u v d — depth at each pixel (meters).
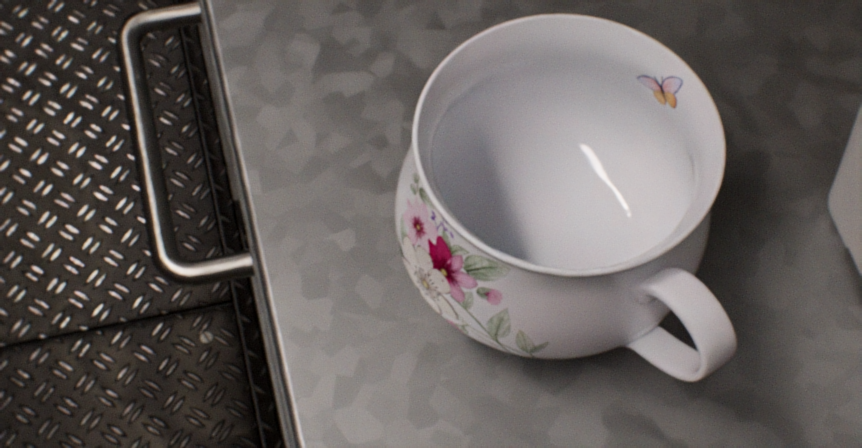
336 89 0.489
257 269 0.483
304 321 0.446
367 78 0.491
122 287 1.394
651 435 0.433
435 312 0.450
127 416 1.331
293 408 0.433
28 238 1.416
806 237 0.469
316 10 0.504
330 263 0.457
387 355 0.442
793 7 0.514
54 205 1.435
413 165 0.404
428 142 0.390
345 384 0.437
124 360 1.358
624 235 0.452
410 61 0.495
